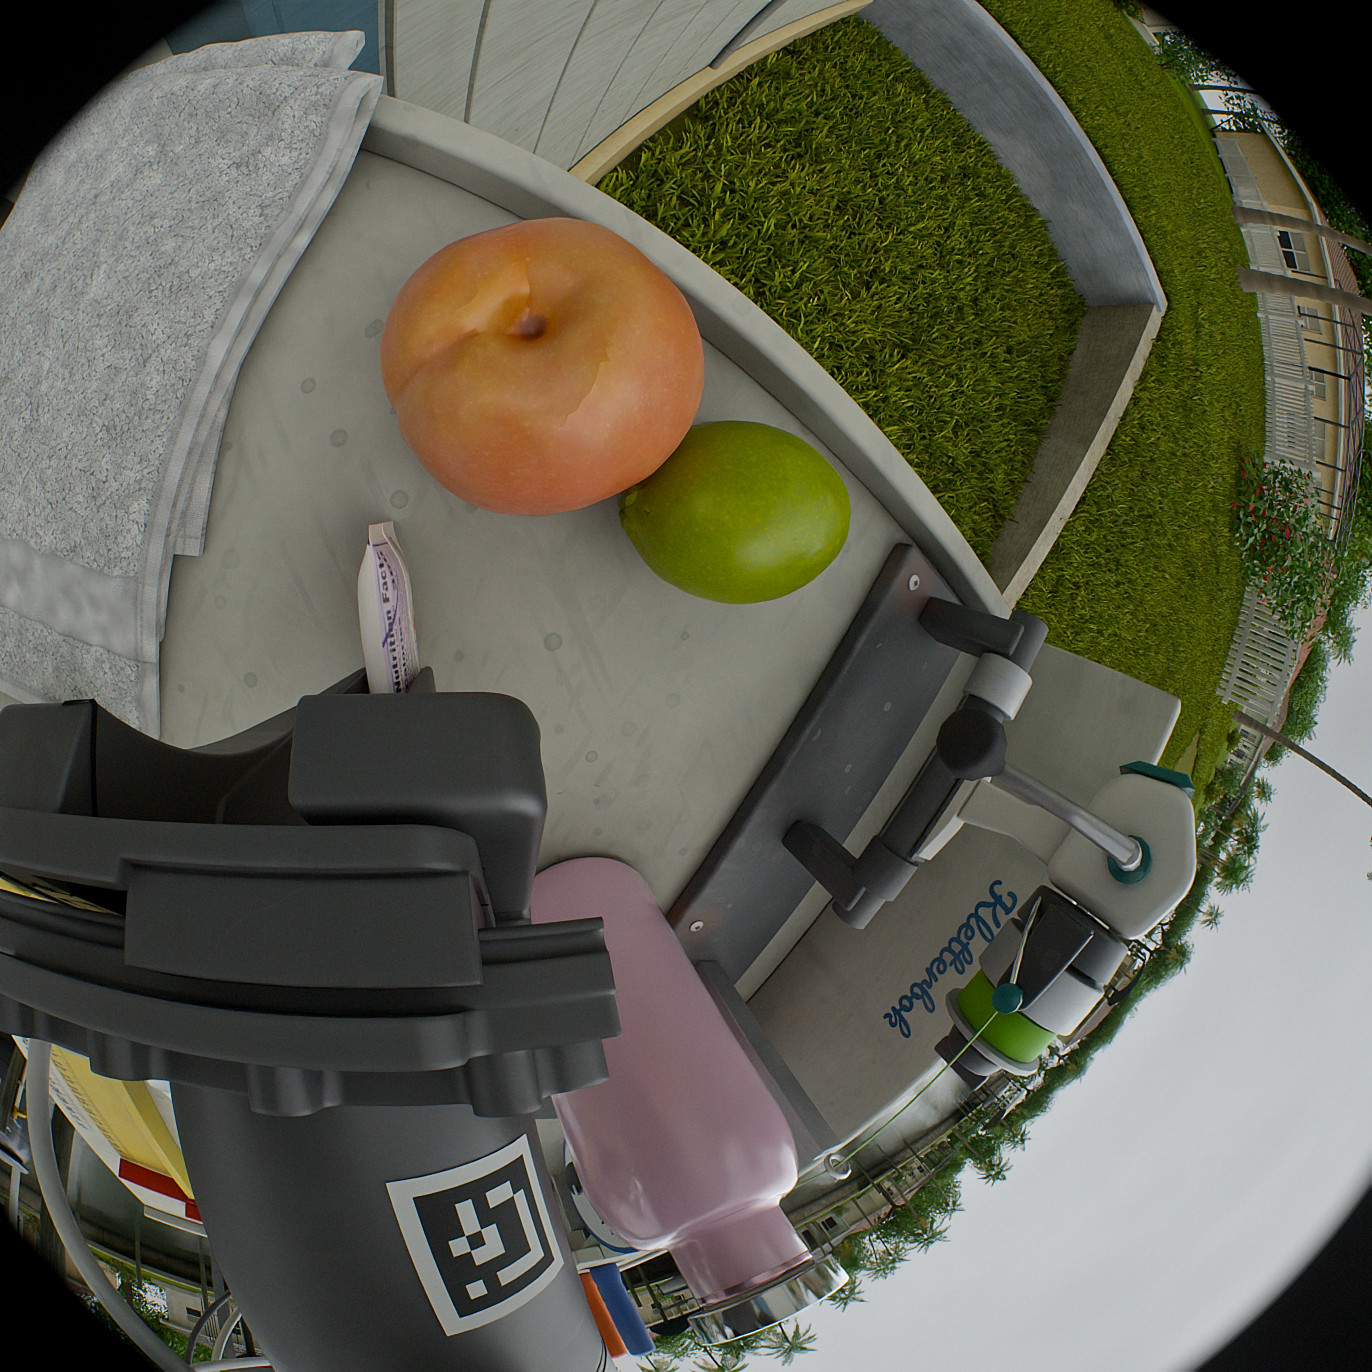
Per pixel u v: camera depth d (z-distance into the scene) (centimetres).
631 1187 9.0
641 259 7.6
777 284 102.3
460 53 12.7
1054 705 23.3
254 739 6.7
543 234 6.8
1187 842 9.9
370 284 9.9
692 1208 8.4
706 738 21.5
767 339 13.6
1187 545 207.9
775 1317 5.5
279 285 8.0
